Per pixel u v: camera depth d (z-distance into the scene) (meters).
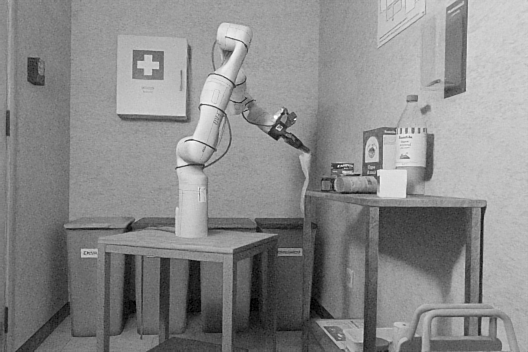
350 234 2.172
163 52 2.545
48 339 2.249
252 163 2.774
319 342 1.559
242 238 1.409
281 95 2.790
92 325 2.290
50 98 2.286
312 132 2.819
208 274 2.348
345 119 2.273
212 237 1.421
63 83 2.498
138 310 2.322
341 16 2.364
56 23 2.362
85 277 2.271
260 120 1.744
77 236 2.253
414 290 1.521
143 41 2.531
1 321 1.754
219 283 2.359
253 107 1.755
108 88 2.659
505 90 1.082
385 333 1.447
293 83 2.798
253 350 2.148
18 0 1.870
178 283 2.330
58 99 2.414
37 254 2.135
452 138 1.306
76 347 2.150
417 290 1.500
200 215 1.416
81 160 2.646
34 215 2.088
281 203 2.801
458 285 1.265
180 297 2.335
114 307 2.300
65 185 2.564
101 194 2.664
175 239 1.363
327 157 2.584
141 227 2.292
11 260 1.809
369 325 1.115
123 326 2.403
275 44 2.780
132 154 2.683
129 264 2.499
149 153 2.695
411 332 0.901
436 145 1.394
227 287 1.213
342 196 1.296
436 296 1.380
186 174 1.418
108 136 2.664
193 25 2.716
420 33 1.507
